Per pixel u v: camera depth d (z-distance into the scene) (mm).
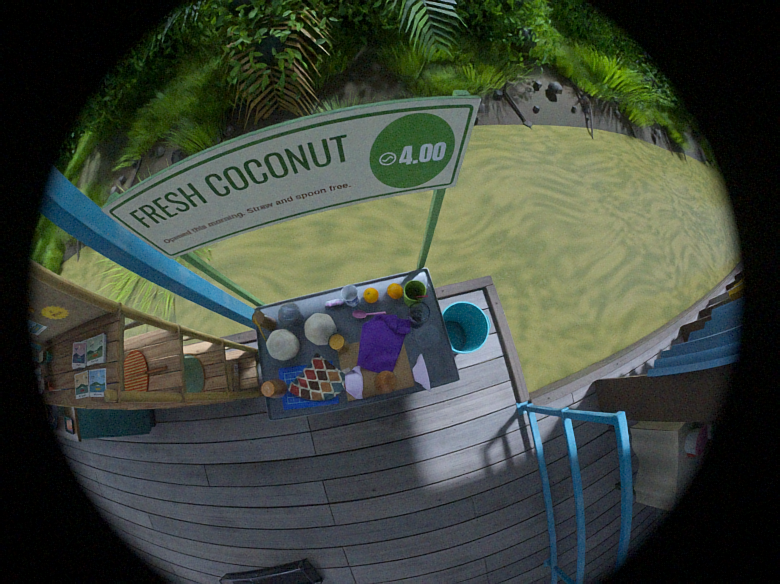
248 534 1397
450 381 1015
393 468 1597
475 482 1541
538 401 1655
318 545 1396
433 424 1686
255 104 2798
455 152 509
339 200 584
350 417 1711
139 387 917
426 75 3093
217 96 2724
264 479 1557
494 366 1796
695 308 1812
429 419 1698
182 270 791
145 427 1496
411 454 1622
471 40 2978
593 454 1532
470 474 1562
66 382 571
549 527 1283
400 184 579
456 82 3009
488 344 1846
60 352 611
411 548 1389
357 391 817
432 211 739
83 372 590
